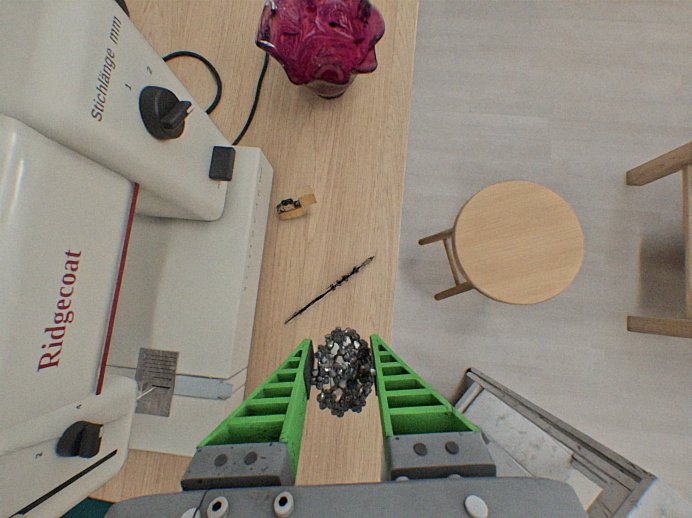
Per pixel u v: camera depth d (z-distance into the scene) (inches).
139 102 8.59
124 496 16.53
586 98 48.54
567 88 48.88
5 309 6.37
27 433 6.87
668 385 42.98
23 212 6.54
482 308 45.44
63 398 7.80
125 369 14.41
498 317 45.18
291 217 17.77
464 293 45.83
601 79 48.79
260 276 17.61
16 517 6.63
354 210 17.81
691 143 37.64
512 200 29.33
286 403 5.04
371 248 17.50
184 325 14.50
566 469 37.01
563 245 28.59
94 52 7.15
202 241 14.96
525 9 50.87
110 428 9.23
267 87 19.02
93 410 8.57
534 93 49.05
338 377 6.26
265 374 16.94
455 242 29.13
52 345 7.36
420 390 5.02
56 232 7.21
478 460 3.75
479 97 49.41
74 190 7.56
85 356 8.33
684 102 47.70
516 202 29.28
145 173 9.35
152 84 9.09
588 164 47.26
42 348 7.13
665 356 43.45
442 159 48.47
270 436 4.78
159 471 16.59
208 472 3.93
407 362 45.03
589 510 18.48
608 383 43.38
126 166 8.68
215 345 14.32
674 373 43.12
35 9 6.53
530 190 29.36
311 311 17.23
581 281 45.22
